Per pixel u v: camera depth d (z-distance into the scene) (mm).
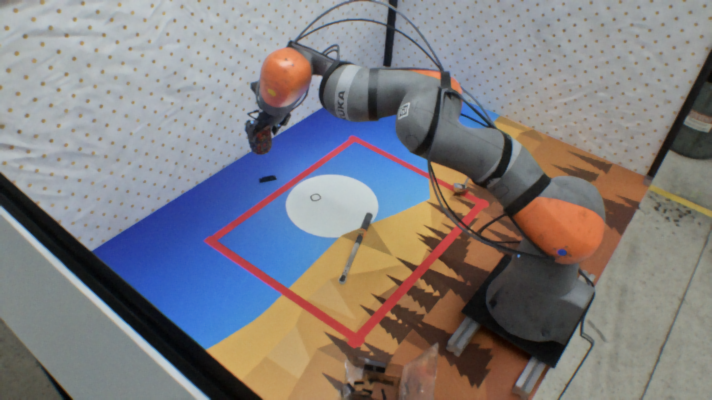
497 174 1200
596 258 1734
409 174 2013
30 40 1228
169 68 1587
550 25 2011
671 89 1855
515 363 1430
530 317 1402
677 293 2594
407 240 1755
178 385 454
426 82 1217
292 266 1648
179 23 1544
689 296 2583
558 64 2070
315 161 2045
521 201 1201
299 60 1322
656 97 1901
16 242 613
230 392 450
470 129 1197
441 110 1161
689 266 2734
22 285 780
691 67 1779
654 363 2292
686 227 2956
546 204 1180
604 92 2012
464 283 1630
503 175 1203
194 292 1555
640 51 1856
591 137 2138
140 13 1428
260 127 1669
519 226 1241
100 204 1604
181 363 460
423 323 1513
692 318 2483
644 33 1818
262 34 1839
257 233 1746
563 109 2153
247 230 1754
